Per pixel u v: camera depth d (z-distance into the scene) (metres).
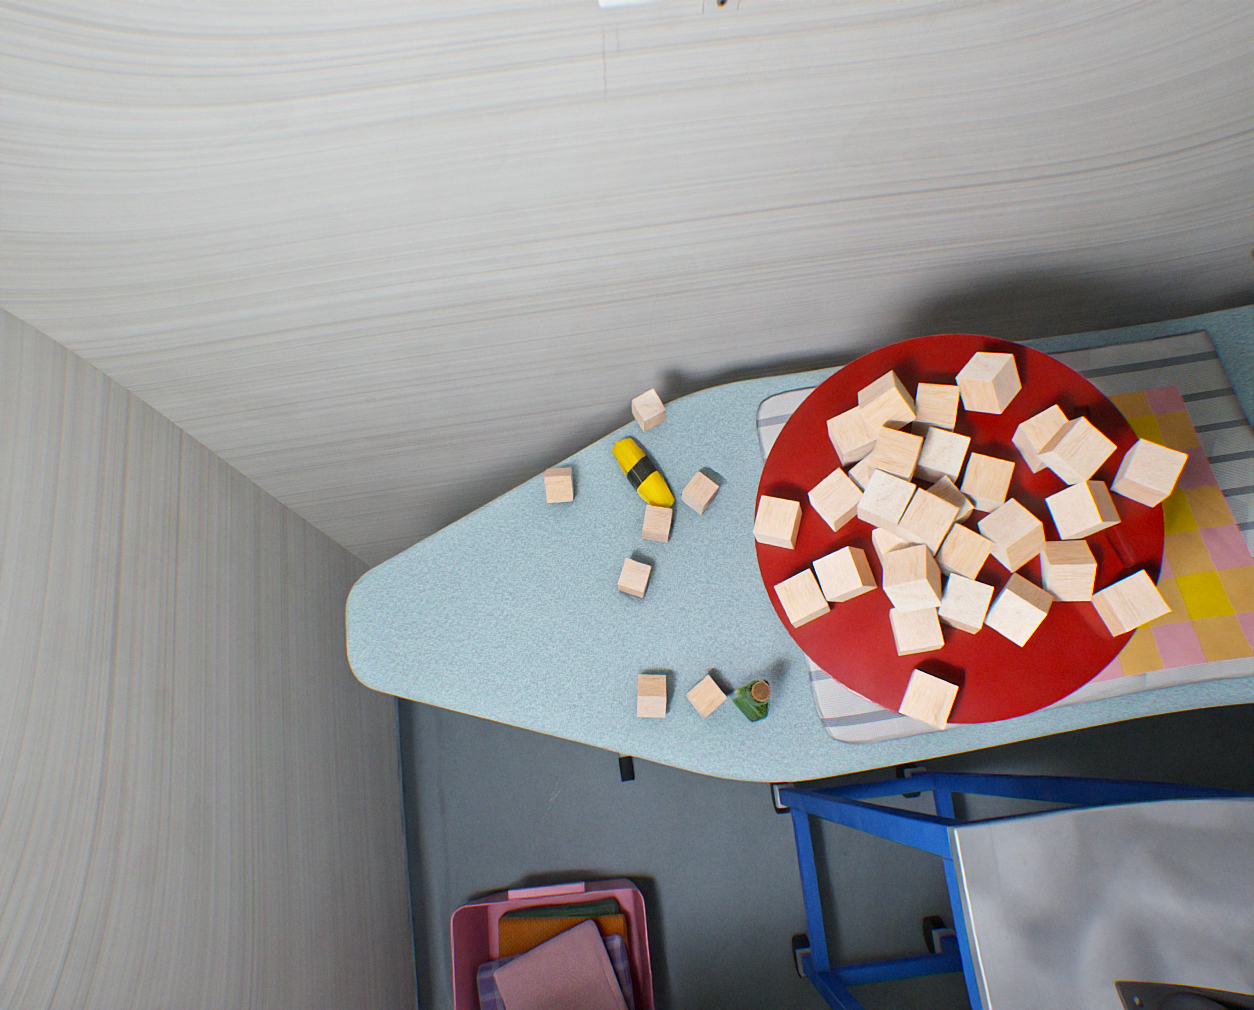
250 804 0.810
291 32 0.403
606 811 1.435
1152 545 0.411
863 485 0.446
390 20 0.404
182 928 0.668
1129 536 0.416
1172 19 0.508
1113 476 0.426
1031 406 0.450
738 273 0.684
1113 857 0.596
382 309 0.648
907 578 0.401
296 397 0.761
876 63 0.483
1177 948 0.579
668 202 0.580
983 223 0.669
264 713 0.876
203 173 0.479
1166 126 0.594
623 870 1.404
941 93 0.516
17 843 0.527
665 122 0.504
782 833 1.425
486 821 1.428
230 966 0.731
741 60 0.466
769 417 0.715
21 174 0.474
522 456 0.995
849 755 0.626
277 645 0.937
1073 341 0.743
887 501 0.415
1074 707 0.638
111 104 0.434
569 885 1.198
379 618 0.658
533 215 0.569
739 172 0.561
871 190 0.604
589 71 0.456
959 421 0.462
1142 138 0.600
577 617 0.659
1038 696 0.412
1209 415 0.717
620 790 1.446
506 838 1.419
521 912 1.326
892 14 0.451
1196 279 0.834
